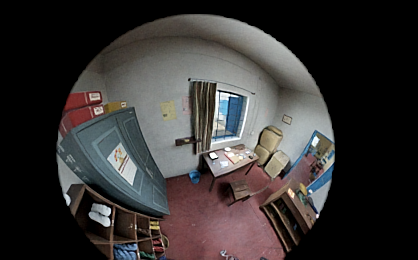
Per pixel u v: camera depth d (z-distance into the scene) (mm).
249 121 1513
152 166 1179
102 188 267
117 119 407
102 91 300
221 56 529
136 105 741
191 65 607
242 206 1235
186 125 1192
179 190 1693
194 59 545
